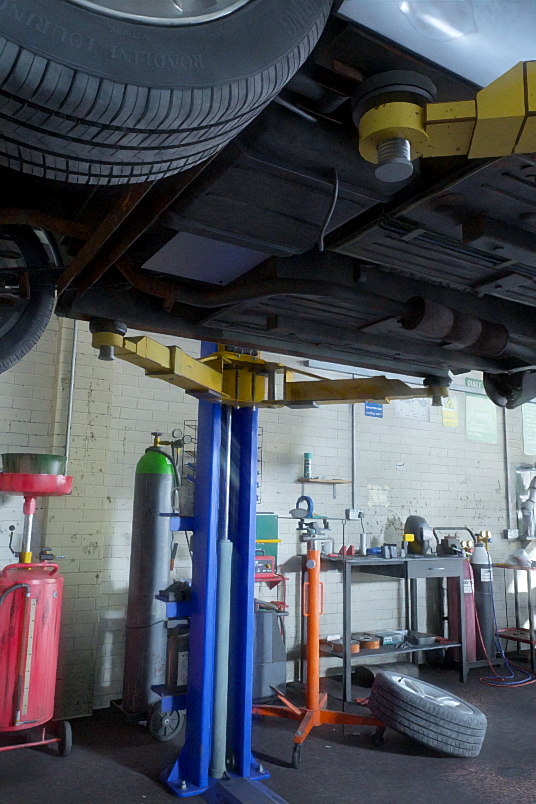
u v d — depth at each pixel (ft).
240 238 4.949
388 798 9.075
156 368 7.951
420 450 18.273
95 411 13.213
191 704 9.637
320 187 4.247
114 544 13.410
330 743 11.158
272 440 15.757
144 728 11.720
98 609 12.715
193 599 9.957
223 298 5.911
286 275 5.928
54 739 10.304
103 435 13.232
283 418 16.010
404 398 9.661
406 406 18.211
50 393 13.147
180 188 4.188
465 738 10.232
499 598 19.116
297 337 7.708
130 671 11.413
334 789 9.324
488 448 19.755
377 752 10.793
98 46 1.811
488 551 19.145
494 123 2.846
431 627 17.594
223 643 9.808
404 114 2.885
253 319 7.173
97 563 12.823
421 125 2.916
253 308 6.783
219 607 9.900
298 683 14.978
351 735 11.580
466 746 10.251
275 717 12.488
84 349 13.268
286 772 9.887
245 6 2.155
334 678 15.498
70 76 1.797
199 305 6.050
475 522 19.027
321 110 3.610
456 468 18.922
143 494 11.905
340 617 16.093
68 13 1.790
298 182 4.188
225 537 10.123
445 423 18.918
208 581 9.642
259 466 15.467
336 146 3.835
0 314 6.699
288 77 2.269
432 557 15.500
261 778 9.590
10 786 9.224
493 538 19.331
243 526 10.517
